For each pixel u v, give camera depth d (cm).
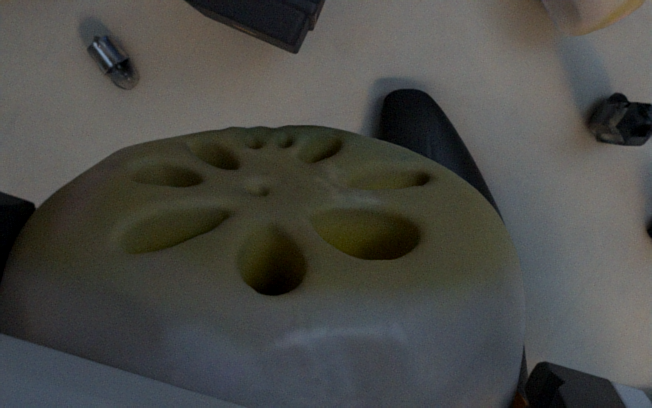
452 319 7.5
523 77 41.6
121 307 7.0
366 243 9.3
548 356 44.4
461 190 9.7
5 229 8.9
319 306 6.9
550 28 41.3
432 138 39.5
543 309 43.9
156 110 39.8
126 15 38.9
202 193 8.4
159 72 39.5
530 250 43.2
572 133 42.4
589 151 42.7
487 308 7.9
